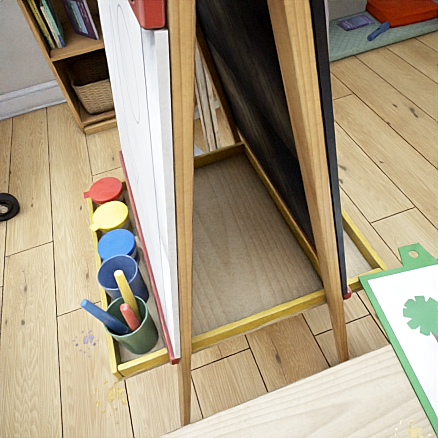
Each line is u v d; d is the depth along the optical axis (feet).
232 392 3.436
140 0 0.678
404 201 4.590
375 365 1.899
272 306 2.301
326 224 1.422
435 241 4.185
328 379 1.884
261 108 1.773
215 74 2.651
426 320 2.001
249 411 1.834
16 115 6.898
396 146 5.212
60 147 6.127
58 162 5.884
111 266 2.313
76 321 4.084
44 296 4.338
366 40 6.840
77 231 4.917
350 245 2.512
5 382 3.748
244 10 1.287
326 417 1.778
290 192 2.073
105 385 3.612
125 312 1.770
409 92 5.948
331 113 1.021
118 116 2.443
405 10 6.906
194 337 2.123
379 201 4.636
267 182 2.837
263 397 1.867
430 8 6.893
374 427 1.730
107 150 5.928
